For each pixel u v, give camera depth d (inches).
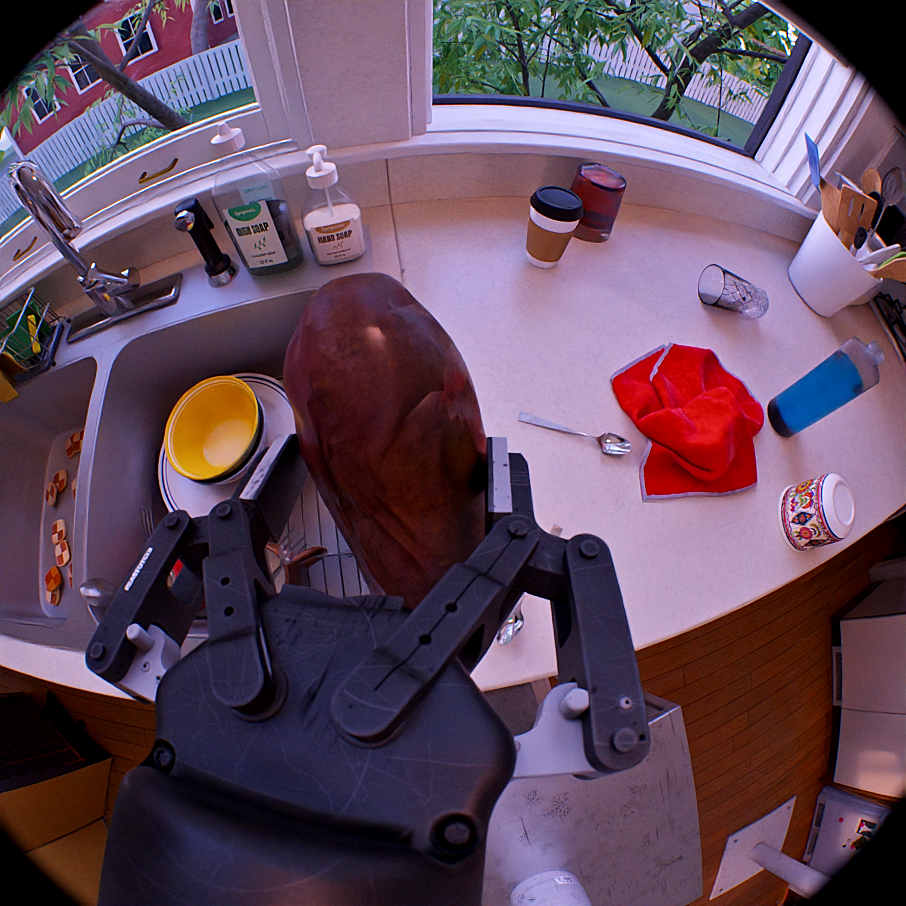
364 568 5.81
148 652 3.05
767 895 22.32
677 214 21.60
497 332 17.27
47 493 21.17
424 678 2.60
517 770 2.39
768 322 18.61
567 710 2.59
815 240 16.09
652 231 20.55
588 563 3.55
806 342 18.40
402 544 4.98
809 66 8.45
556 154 17.12
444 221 19.87
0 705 23.47
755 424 15.01
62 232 7.32
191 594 4.16
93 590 12.92
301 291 17.95
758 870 26.57
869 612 34.92
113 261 17.68
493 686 12.59
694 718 41.13
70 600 19.15
